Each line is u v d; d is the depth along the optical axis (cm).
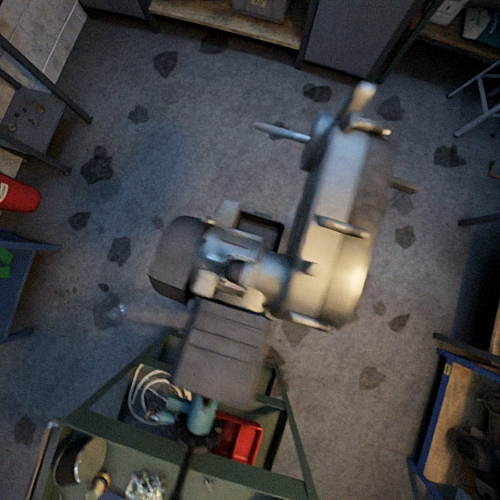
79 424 48.0
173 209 138.2
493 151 142.4
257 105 144.1
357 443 127.1
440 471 114.5
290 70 146.4
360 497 124.4
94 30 148.9
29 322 132.2
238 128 142.7
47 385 129.1
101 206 138.3
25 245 112.2
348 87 145.6
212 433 41.9
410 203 139.1
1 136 96.6
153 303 133.6
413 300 134.1
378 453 126.6
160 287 29.8
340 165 29.0
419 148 142.2
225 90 145.0
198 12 131.9
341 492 124.6
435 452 115.4
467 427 116.5
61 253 135.8
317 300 28.8
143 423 83.2
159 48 147.6
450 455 115.2
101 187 139.3
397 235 137.4
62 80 145.6
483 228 138.0
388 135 142.8
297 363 131.0
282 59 147.1
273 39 130.5
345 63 129.9
